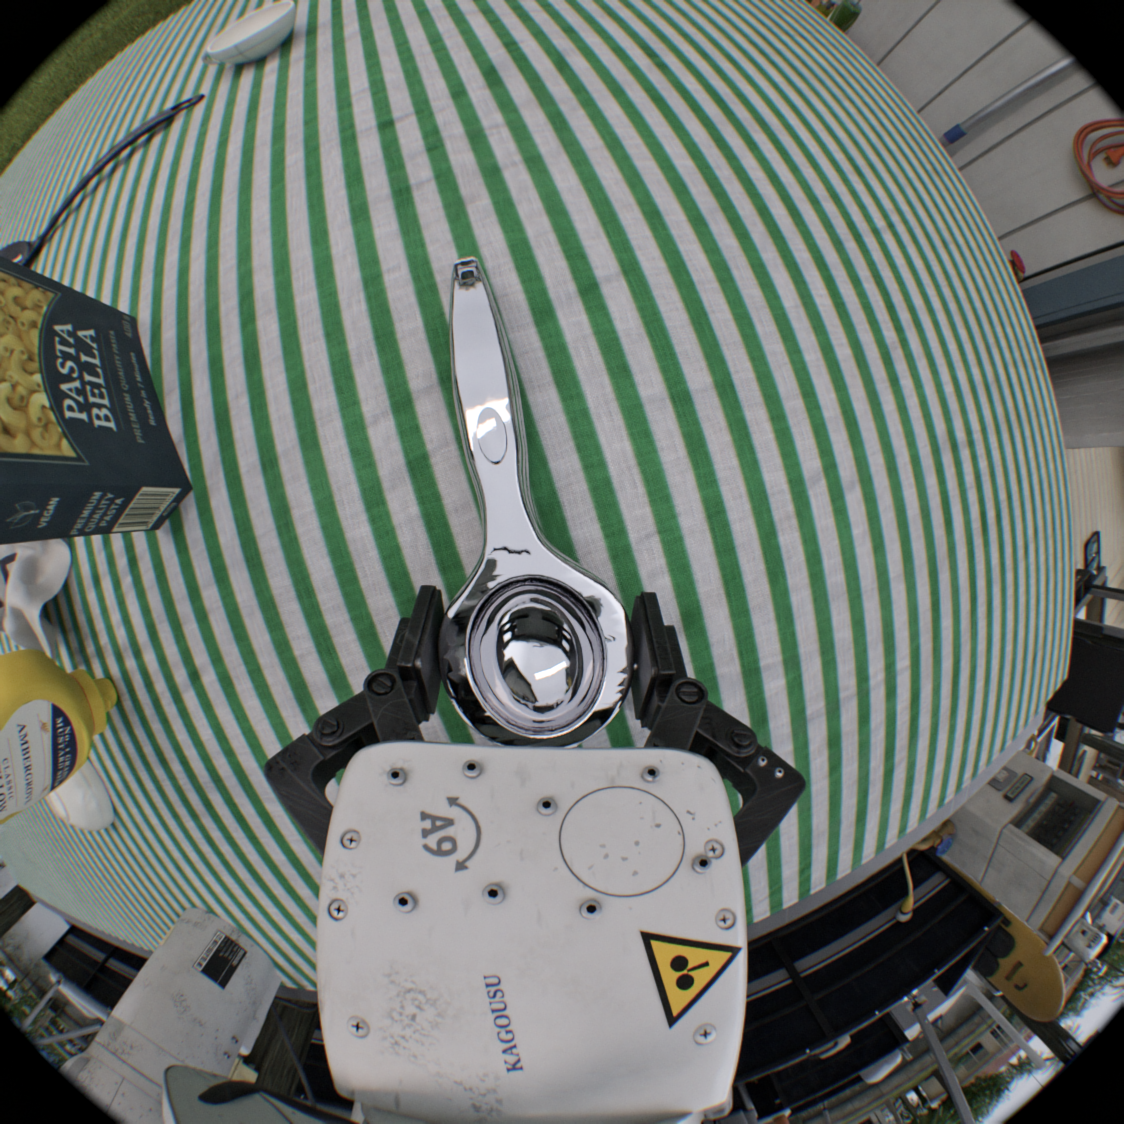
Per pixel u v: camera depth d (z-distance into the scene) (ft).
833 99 0.551
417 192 0.540
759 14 0.497
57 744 0.347
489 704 0.518
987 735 0.742
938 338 0.627
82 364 0.341
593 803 0.308
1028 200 1.046
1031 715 0.767
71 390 0.313
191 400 0.543
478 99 0.519
